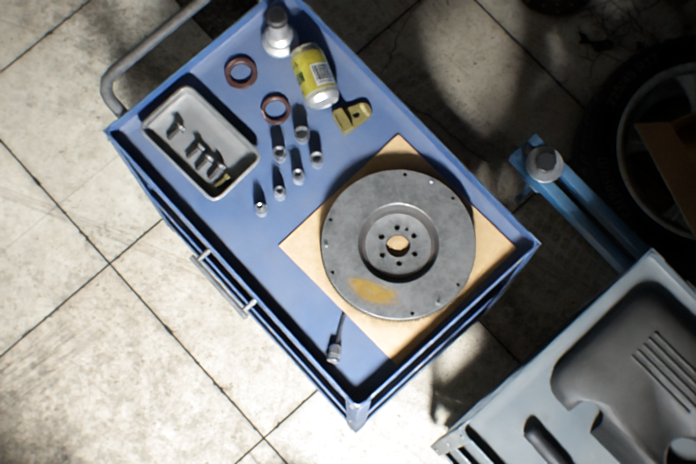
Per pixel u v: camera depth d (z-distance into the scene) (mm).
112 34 3141
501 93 3105
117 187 3044
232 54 2236
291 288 2132
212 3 3166
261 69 2229
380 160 2184
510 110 3095
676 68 2893
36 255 3002
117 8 3158
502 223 2161
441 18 3154
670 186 2619
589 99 3102
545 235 3017
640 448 2036
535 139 2438
